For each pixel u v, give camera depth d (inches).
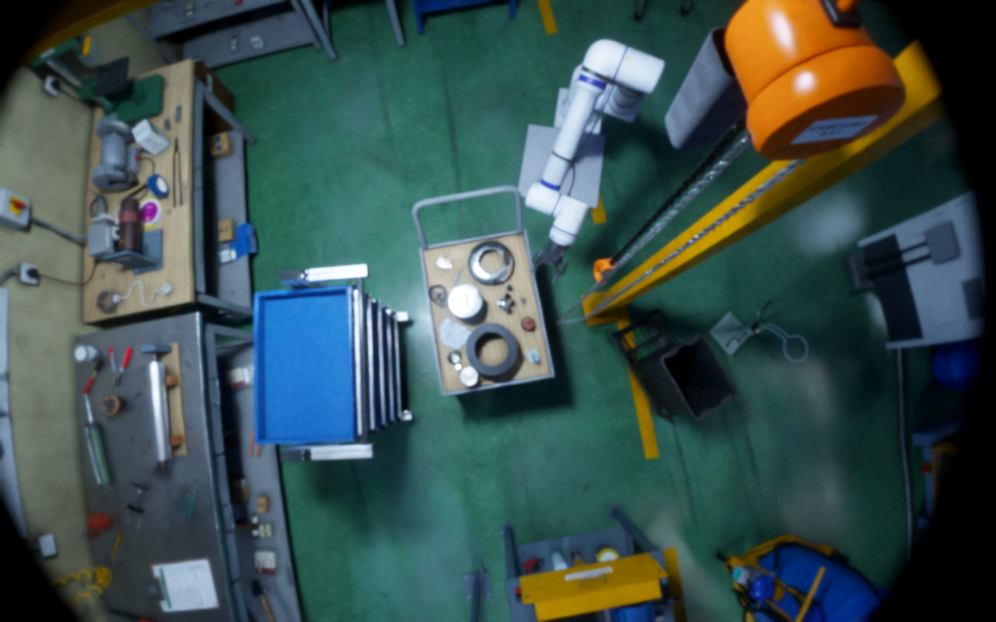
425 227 115.83
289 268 115.58
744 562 92.76
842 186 112.67
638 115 118.77
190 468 72.89
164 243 82.67
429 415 107.30
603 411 105.58
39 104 73.63
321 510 104.40
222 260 108.01
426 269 88.58
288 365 70.04
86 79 79.31
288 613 93.37
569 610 63.70
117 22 98.58
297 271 65.58
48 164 76.20
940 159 112.82
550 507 102.26
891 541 95.31
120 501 72.27
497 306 86.59
